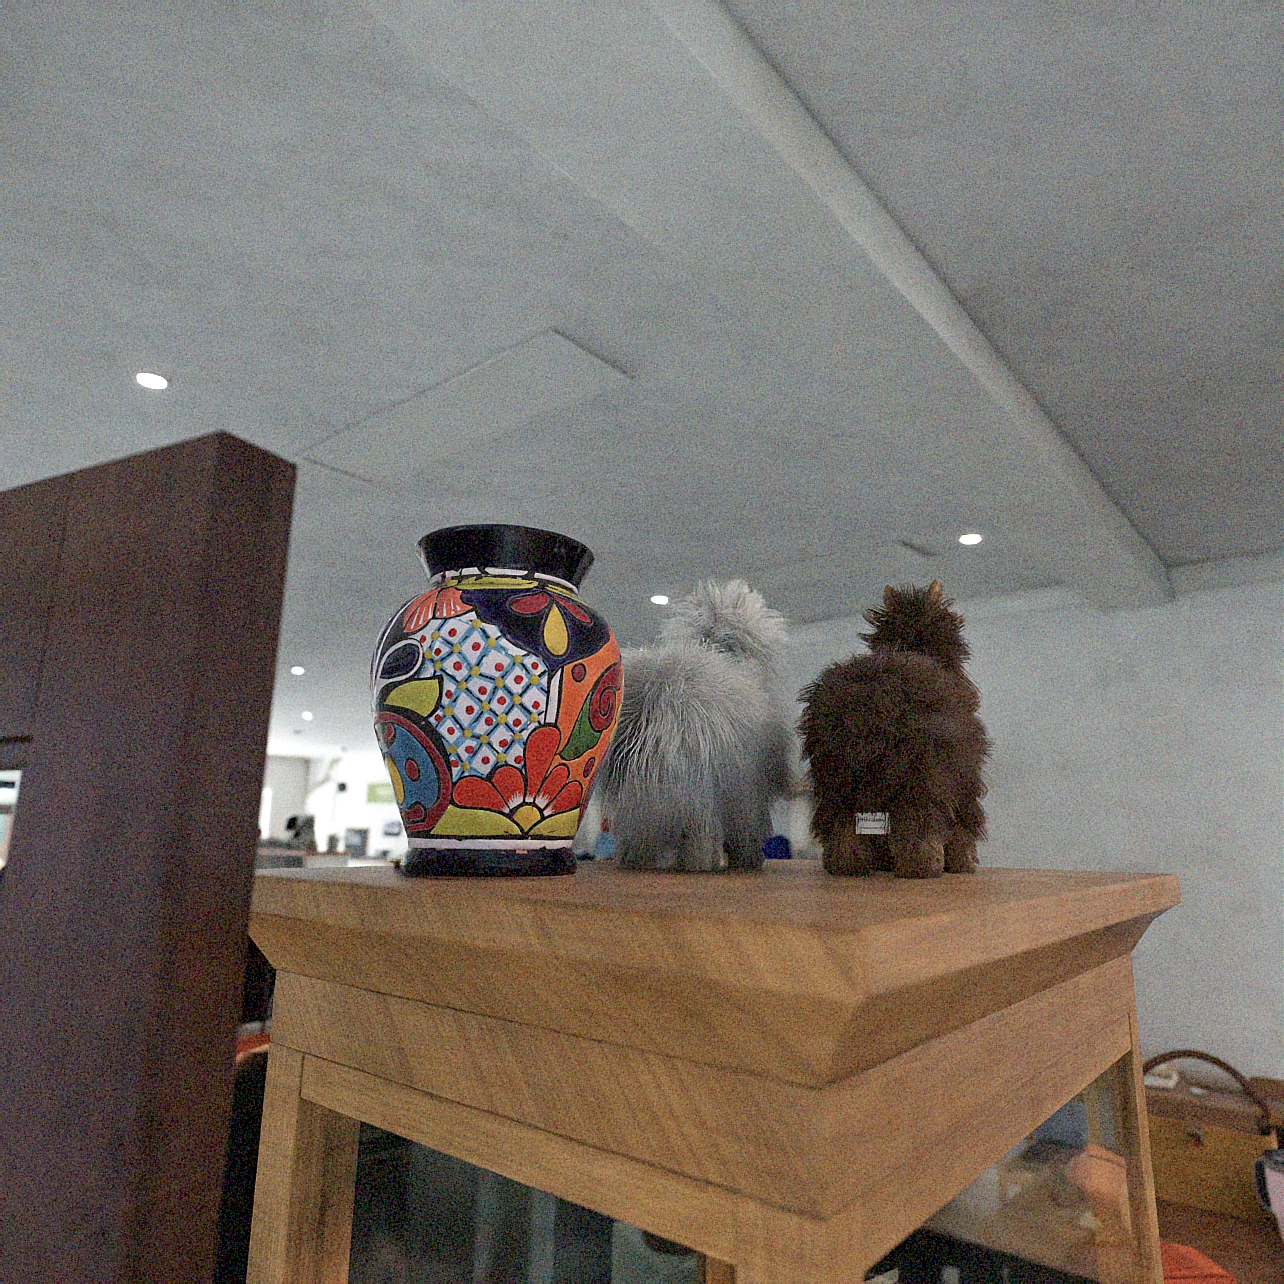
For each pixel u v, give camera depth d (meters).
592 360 2.261
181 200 1.714
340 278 1.951
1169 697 3.923
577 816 0.637
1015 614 4.419
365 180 1.654
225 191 1.688
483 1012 0.497
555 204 1.710
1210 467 2.881
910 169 1.607
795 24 1.321
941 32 1.331
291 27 1.338
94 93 1.465
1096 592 3.830
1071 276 1.907
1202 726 3.823
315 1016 0.603
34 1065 0.329
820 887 0.555
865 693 0.702
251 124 1.525
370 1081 0.556
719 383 2.386
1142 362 2.249
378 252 1.861
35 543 0.401
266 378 2.394
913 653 0.747
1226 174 1.608
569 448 2.808
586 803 0.650
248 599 0.359
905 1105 0.421
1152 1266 0.739
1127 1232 0.754
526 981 0.460
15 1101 0.330
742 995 0.362
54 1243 0.305
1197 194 1.659
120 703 0.349
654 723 0.739
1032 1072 0.565
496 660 0.584
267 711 0.363
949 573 4.096
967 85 1.425
